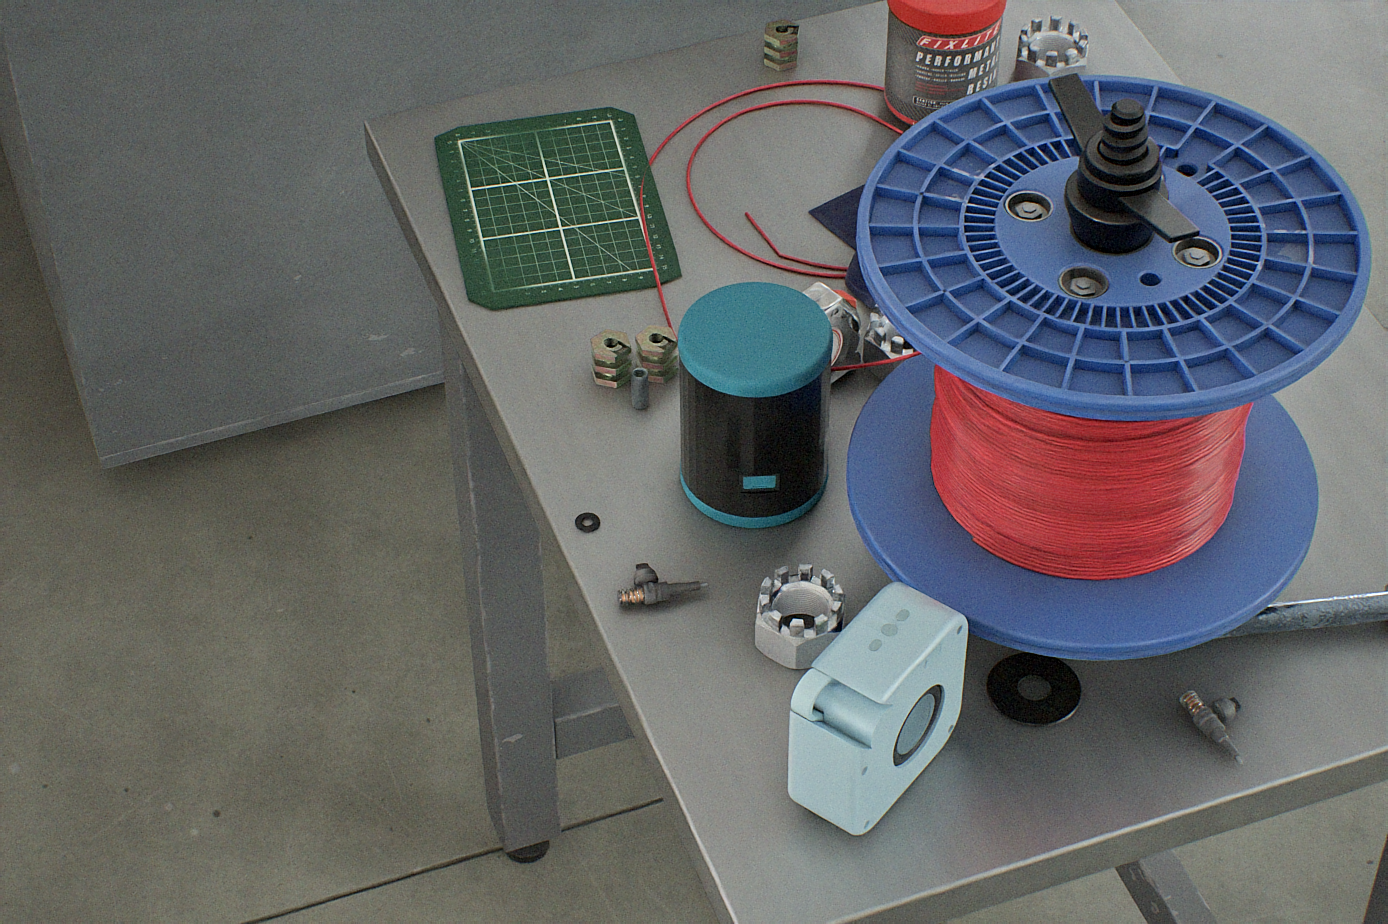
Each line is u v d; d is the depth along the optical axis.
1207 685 1.440
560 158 1.755
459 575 2.508
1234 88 3.012
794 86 1.810
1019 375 1.273
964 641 1.364
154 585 2.503
